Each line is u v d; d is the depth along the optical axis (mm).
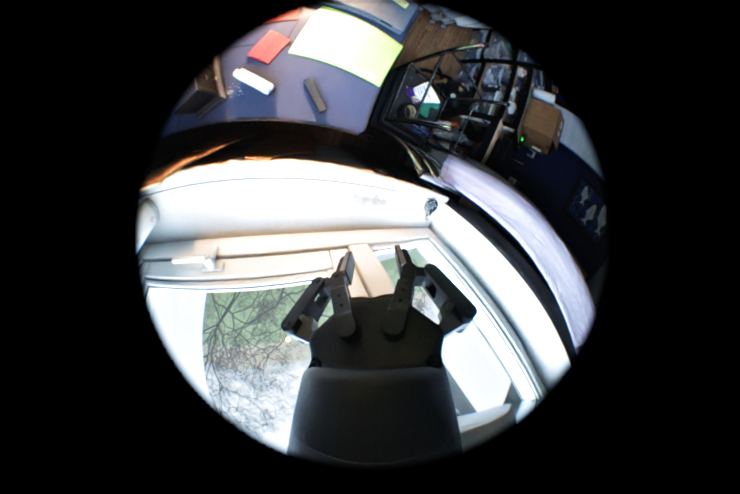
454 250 514
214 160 188
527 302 221
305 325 72
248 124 441
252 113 157
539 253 198
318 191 269
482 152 460
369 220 411
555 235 145
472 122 808
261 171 175
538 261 199
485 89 481
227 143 184
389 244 434
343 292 86
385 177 329
